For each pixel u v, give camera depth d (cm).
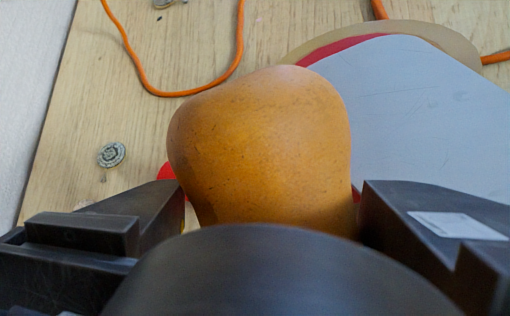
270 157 10.1
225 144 10.7
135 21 42.9
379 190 10.1
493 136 15.9
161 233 11.6
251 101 10.2
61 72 48.2
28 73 46.3
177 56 36.3
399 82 19.1
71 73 46.6
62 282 8.7
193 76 34.0
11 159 43.4
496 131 15.9
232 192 11.2
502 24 21.2
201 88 32.2
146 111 35.9
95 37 46.7
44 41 49.4
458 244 6.8
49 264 8.8
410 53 19.3
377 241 9.7
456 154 16.4
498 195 15.1
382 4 25.6
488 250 5.4
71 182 38.3
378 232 9.6
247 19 32.9
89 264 8.2
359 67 20.6
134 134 35.6
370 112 19.3
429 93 18.0
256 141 10.2
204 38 35.1
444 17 23.2
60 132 43.0
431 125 17.5
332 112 9.8
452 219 7.7
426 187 9.9
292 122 9.8
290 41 29.3
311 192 10.1
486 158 15.8
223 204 11.7
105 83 41.6
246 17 33.0
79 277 8.3
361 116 19.5
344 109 10.2
